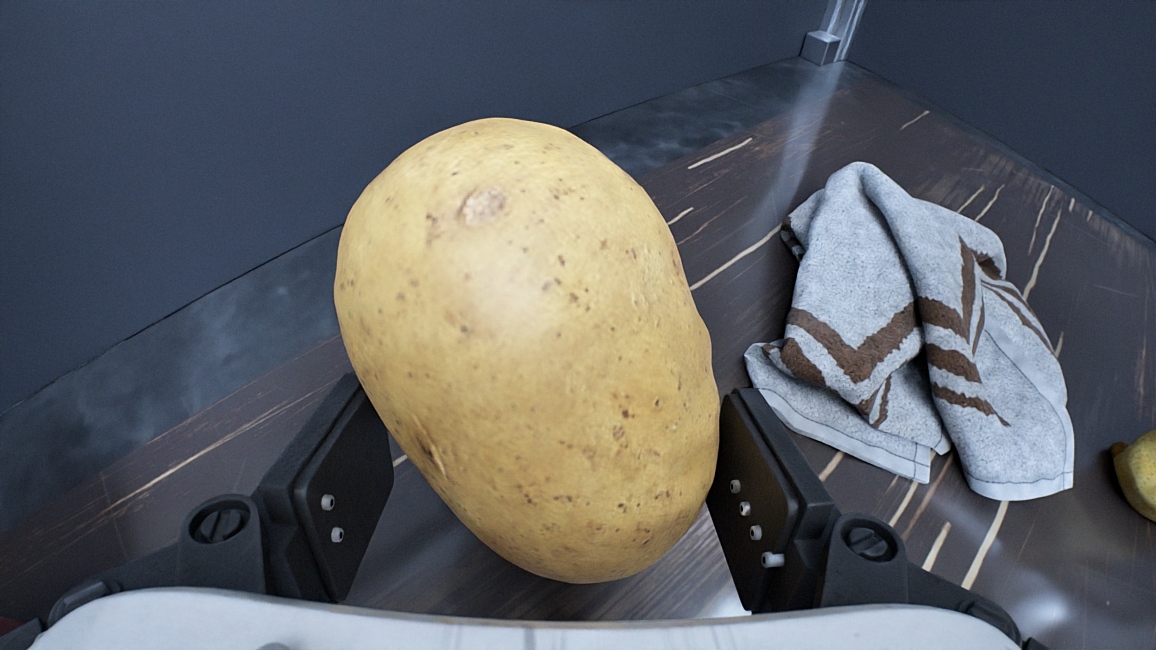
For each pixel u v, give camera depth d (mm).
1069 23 371
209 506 61
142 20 167
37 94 152
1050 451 208
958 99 513
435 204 69
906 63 543
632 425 77
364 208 76
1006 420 224
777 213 353
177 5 174
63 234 194
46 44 144
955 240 258
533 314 68
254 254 289
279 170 267
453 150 74
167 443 213
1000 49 443
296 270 296
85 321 227
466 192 69
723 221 342
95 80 168
